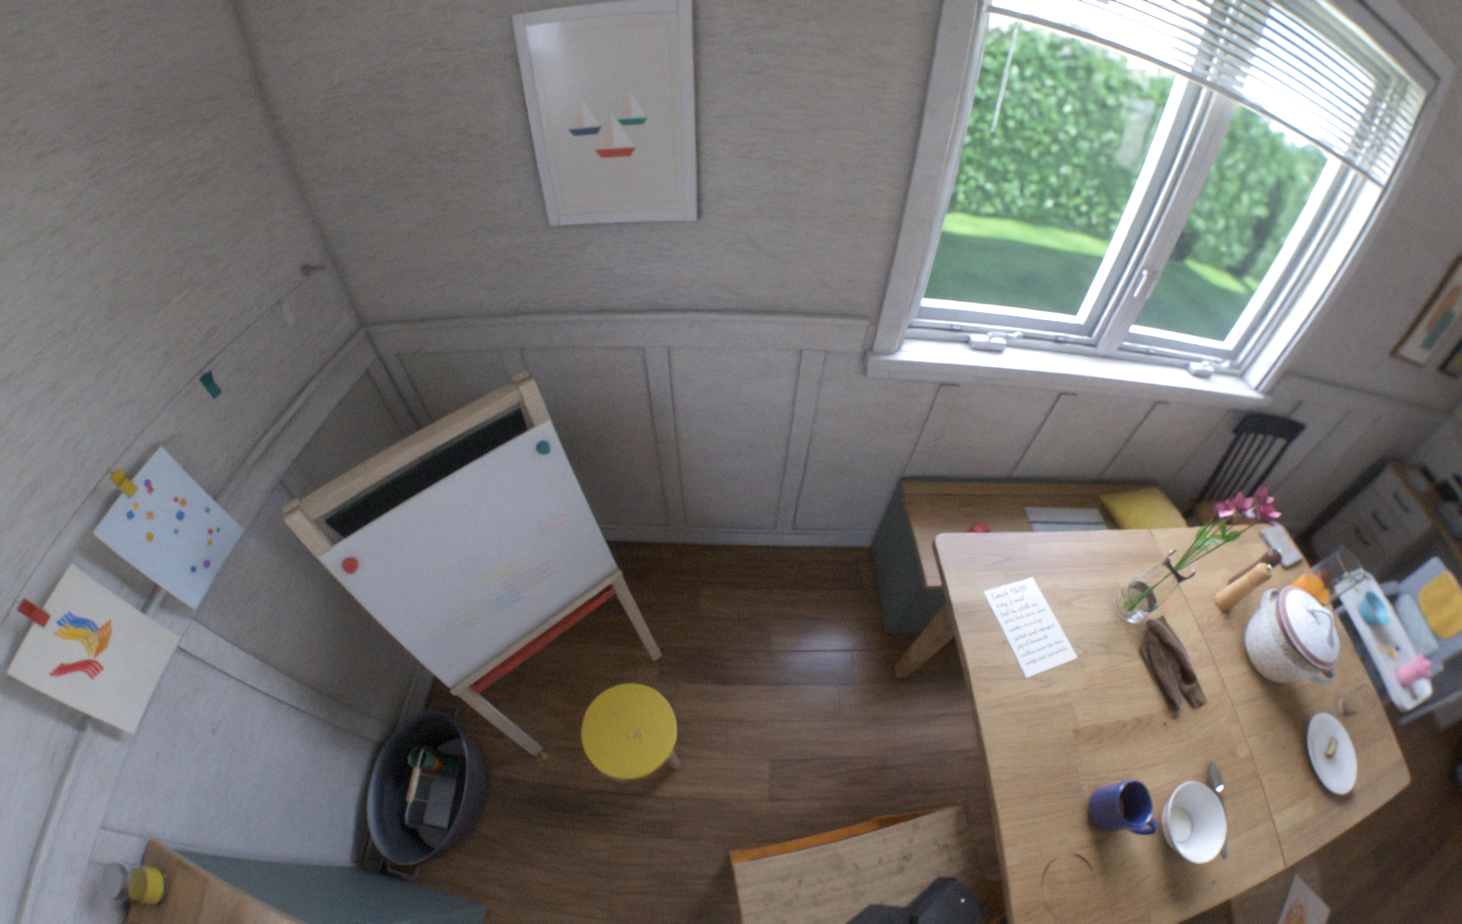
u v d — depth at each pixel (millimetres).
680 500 1714
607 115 792
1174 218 900
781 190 921
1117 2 546
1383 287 792
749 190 923
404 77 711
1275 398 1203
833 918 641
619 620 1691
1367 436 1270
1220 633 832
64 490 400
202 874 418
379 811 1040
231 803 638
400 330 1172
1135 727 722
